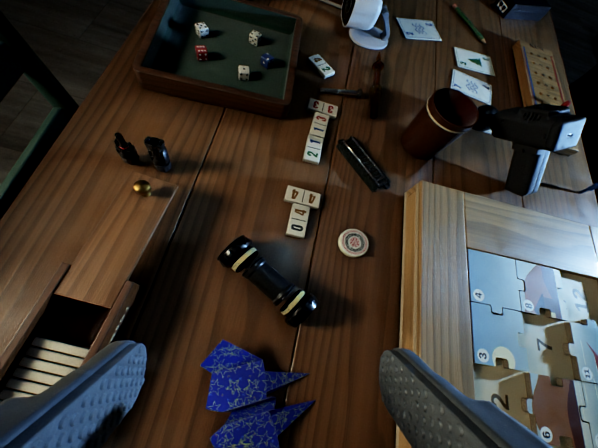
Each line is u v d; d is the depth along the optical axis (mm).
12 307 292
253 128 436
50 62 1215
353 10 492
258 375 308
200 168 395
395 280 399
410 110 529
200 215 370
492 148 542
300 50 520
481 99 585
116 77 414
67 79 1205
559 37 2309
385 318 376
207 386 305
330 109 475
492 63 644
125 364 99
